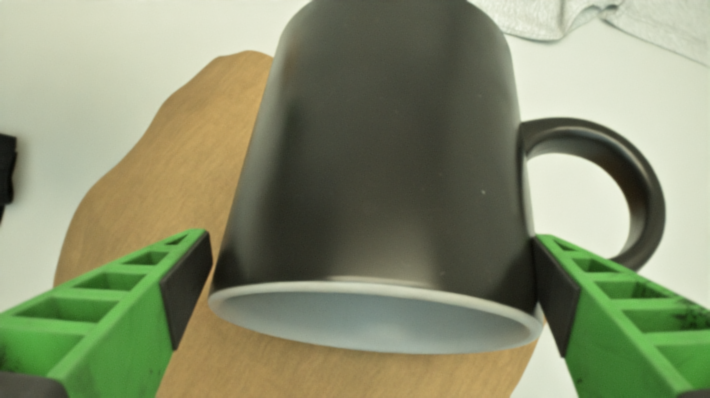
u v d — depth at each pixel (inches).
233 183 9.02
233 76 10.00
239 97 9.69
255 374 8.42
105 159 11.90
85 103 12.19
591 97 14.31
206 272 5.07
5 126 11.74
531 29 14.28
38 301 3.48
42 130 11.86
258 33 13.34
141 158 9.38
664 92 14.80
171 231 8.35
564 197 13.32
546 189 13.30
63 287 3.72
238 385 8.24
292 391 8.70
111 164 11.89
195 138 9.18
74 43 12.57
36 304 3.45
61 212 11.43
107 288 4.12
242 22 13.36
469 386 8.84
